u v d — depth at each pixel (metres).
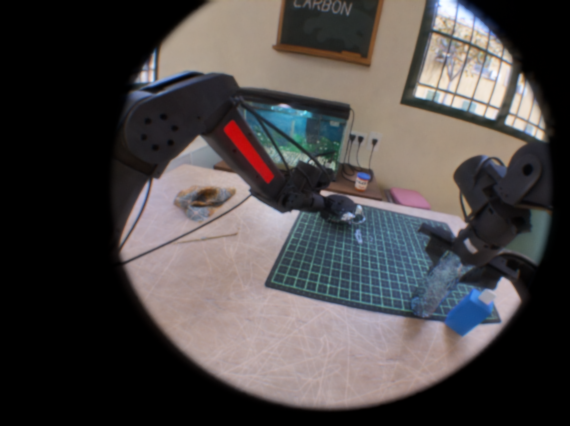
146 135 0.138
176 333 0.276
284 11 0.947
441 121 1.153
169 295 0.335
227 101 0.205
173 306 0.319
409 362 0.312
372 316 0.390
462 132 1.169
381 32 0.973
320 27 0.977
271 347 0.304
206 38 1.028
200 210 0.560
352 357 0.312
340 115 0.860
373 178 1.157
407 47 0.994
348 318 0.379
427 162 1.276
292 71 1.097
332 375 0.281
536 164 0.155
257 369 0.268
